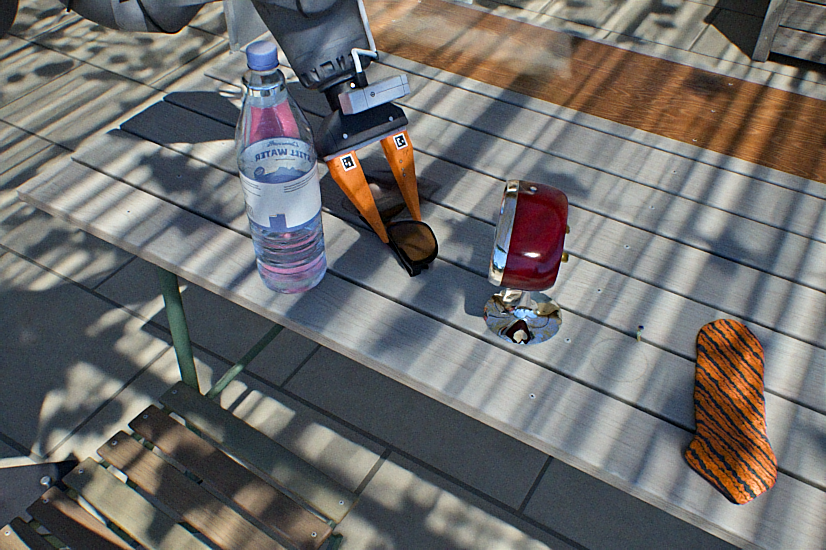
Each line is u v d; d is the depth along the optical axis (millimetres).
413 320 974
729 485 788
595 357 932
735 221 1111
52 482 1644
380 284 1019
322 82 989
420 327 965
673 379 909
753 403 875
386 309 987
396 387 1836
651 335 957
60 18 3157
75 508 1111
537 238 833
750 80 1385
